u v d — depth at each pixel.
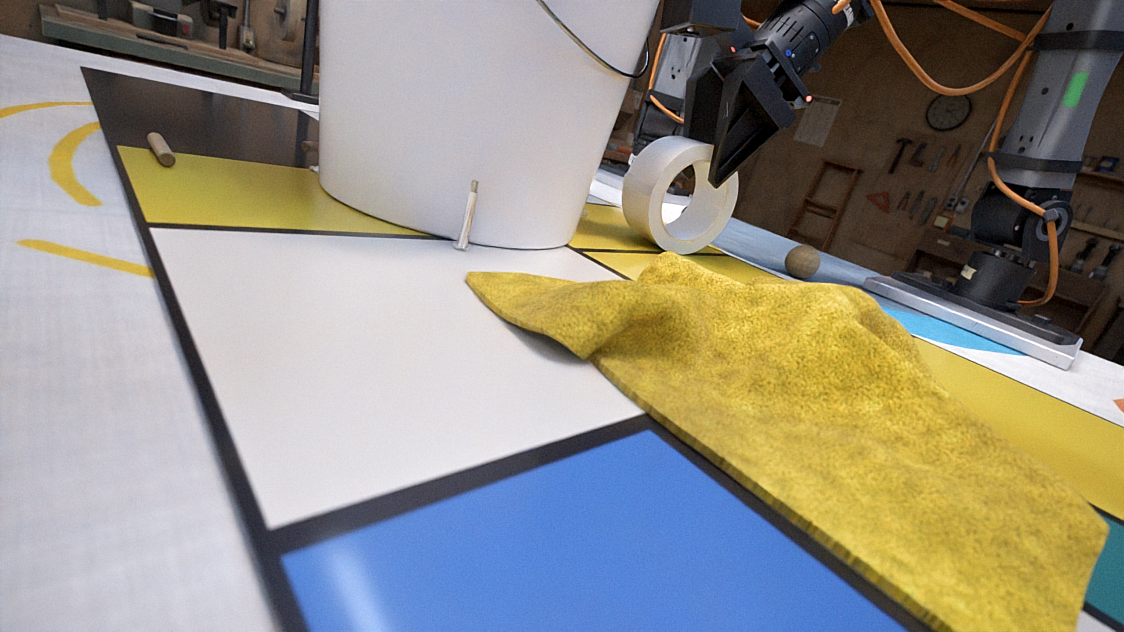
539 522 0.141
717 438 0.199
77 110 0.420
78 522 0.110
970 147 4.099
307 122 0.662
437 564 0.120
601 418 0.198
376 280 0.261
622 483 0.166
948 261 4.236
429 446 0.157
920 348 0.437
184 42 1.784
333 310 0.220
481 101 0.319
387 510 0.131
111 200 0.271
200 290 0.205
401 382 0.184
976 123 4.073
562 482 0.158
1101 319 3.652
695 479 0.178
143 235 0.237
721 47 0.493
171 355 0.168
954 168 4.180
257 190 0.345
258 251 0.255
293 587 0.106
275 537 0.116
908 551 0.166
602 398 0.213
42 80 0.487
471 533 0.131
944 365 0.407
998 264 0.612
